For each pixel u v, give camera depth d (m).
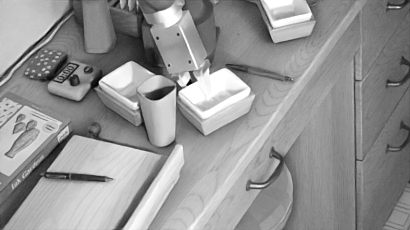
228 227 2.023
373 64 2.554
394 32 2.643
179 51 2.049
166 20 2.017
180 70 2.073
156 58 2.238
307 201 2.766
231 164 1.987
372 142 2.650
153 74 2.132
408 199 3.032
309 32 2.263
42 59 2.284
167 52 2.064
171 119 2.020
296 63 2.205
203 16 2.221
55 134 2.068
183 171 1.986
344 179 2.666
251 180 2.066
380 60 2.587
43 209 1.909
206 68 2.072
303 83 2.179
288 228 2.847
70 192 1.937
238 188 2.029
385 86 2.655
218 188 1.942
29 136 2.064
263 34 2.295
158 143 2.036
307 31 2.260
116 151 2.011
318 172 2.700
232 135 2.051
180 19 2.025
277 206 2.349
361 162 2.617
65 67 2.232
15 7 2.283
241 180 2.034
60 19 2.429
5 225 1.923
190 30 2.041
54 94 2.207
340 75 2.523
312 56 2.218
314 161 2.690
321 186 2.717
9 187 1.977
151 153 1.997
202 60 2.066
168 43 2.050
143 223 1.853
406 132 2.876
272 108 2.101
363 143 2.594
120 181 1.946
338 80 2.533
